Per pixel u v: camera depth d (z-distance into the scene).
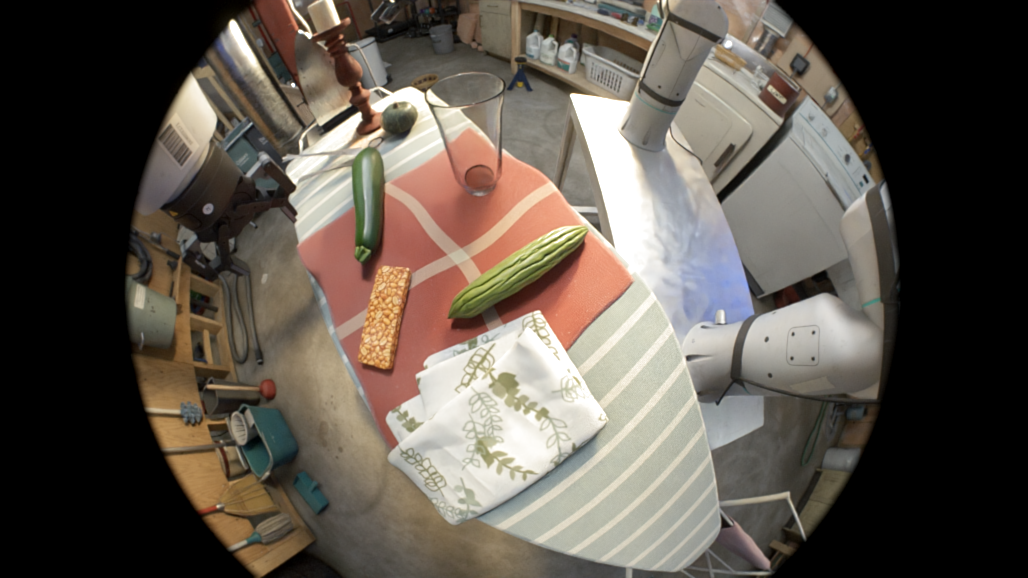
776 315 0.202
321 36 0.167
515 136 1.564
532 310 0.270
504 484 0.192
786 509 0.607
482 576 0.702
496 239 0.298
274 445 0.724
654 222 0.456
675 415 0.229
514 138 1.556
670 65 0.312
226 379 0.930
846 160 0.392
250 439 0.669
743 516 0.695
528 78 1.894
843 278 0.580
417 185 0.327
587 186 1.415
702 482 0.195
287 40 0.232
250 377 0.995
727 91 0.625
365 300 0.272
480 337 0.258
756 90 0.575
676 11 0.194
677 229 0.452
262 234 1.346
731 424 0.320
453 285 0.279
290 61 0.285
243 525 0.340
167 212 0.055
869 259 0.062
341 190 0.332
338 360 1.073
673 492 0.195
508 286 0.243
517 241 0.297
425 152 0.352
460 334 0.261
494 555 0.760
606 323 0.266
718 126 0.773
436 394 0.231
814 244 0.632
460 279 0.281
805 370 0.134
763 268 1.014
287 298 1.177
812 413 0.861
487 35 1.807
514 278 0.244
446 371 0.239
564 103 1.734
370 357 0.237
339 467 0.883
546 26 1.658
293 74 0.321
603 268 0.286
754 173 0.783
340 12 2.242
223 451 0.619
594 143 0.529
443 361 0.245
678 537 0.169
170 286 0.600
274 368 1.032
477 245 0.295
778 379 0.173
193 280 0.875
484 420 0.217
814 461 0.699
